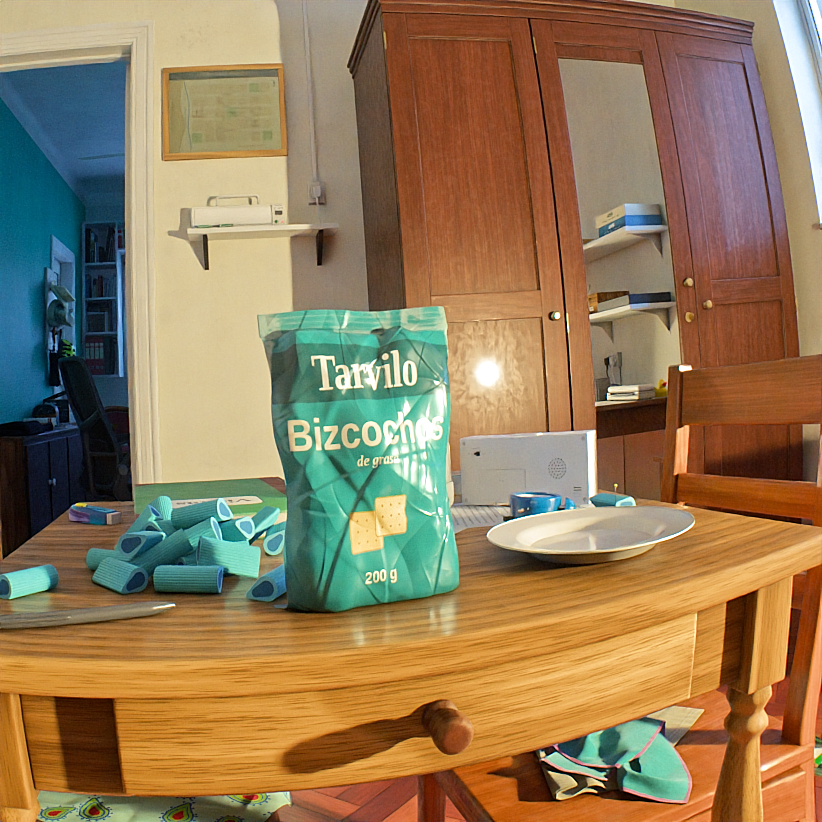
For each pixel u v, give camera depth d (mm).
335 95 2782
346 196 2728
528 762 714
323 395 511
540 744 432
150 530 652
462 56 2199
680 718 716
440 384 532
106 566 586
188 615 494
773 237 2177
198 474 2565
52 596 538
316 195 2660
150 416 2577
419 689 433
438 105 2171
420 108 2167
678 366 966
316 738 423
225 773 415
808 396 685
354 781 420
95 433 3951
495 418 2049
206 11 2808
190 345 2627
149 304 2626
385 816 1324
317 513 494
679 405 955
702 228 2154
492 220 2129
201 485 1034
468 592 505
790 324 2127
